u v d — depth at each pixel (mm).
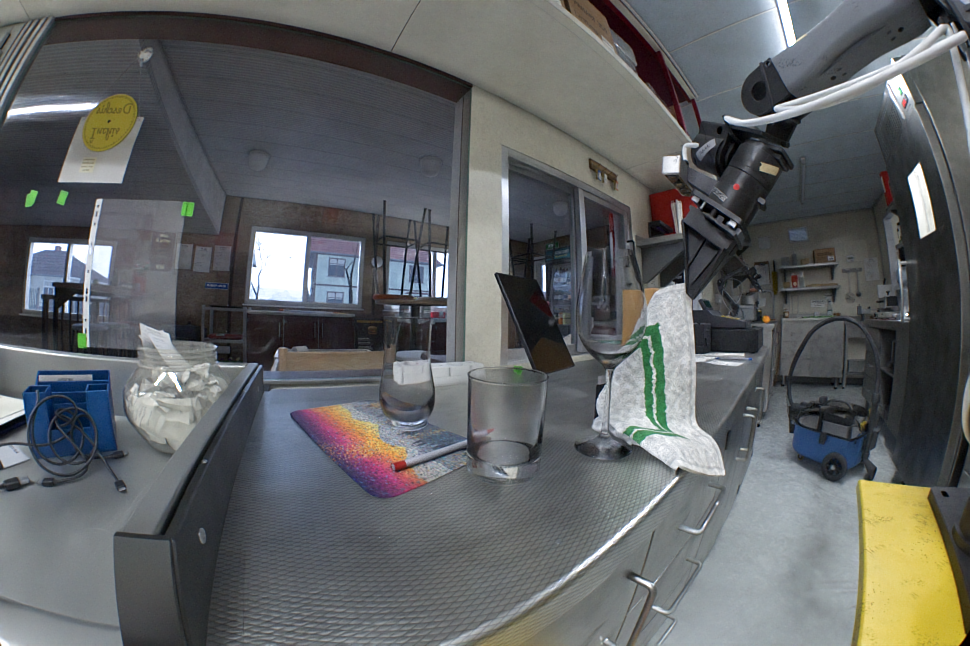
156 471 191
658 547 264
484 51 695
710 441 274
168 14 308
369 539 154
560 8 528
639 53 1130
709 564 646
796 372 2456
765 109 198
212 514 113
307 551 130
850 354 2038
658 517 189
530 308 677
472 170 828
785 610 310
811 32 108
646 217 1477
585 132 1079
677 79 1215
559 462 280
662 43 1023
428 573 130
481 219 837
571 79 786
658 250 1319
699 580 590
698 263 312
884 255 1606
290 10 464
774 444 1369
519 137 946
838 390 1936
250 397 316
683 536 334
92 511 88
